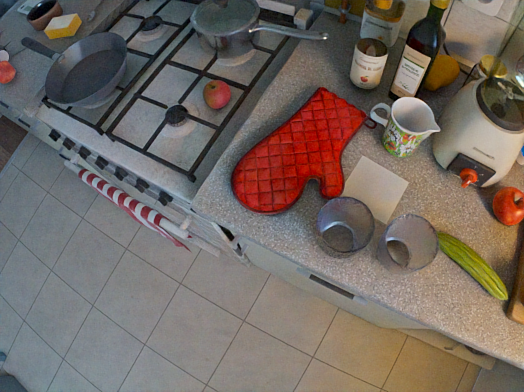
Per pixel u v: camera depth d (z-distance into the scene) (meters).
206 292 1.444
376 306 0.834
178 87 0.781
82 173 0.901
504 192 0.525
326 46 0.742
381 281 0.542
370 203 0.594
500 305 0.500
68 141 0.828
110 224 1.602
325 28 0.766
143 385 1.304
